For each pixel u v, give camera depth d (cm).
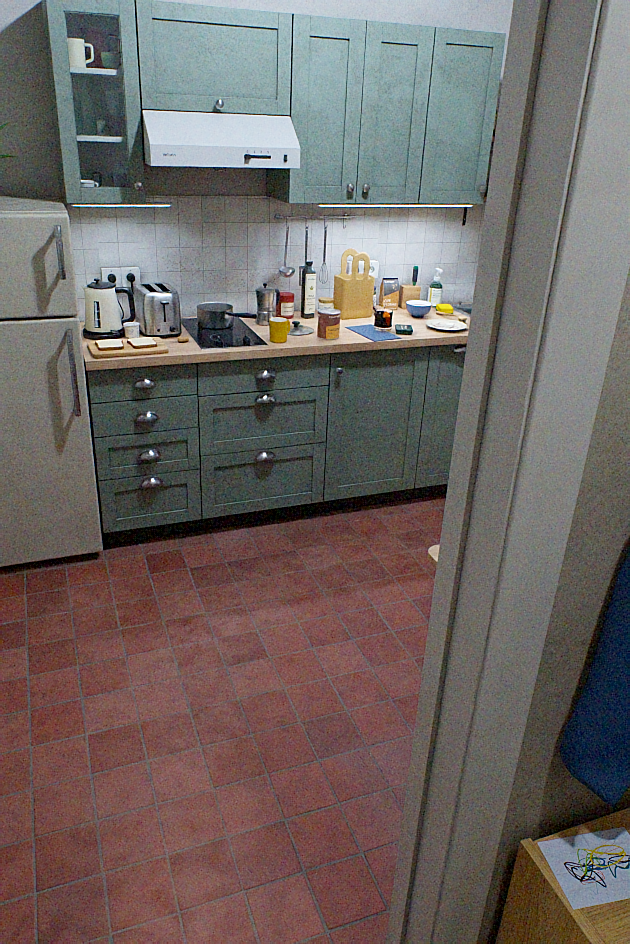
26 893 182.7
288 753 226.1
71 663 258.8
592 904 121.4
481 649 108.3
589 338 88.2
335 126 305.3
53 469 293.4
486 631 106.8
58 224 256.0
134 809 206.0
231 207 334.9
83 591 297.7
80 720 234.9
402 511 369.2
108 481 309.4
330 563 323.5
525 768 125.7
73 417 287.2
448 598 113.6
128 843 196.3
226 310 327.3
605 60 74.1
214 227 336.0
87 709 239.4
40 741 226.5
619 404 96.8
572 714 121.2
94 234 319.2
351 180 316.6
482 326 96.0
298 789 214.1
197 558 322.8
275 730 234.3
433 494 385.3
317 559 326.0
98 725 233.4
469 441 102.4
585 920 118.9
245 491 336.4
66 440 290.2
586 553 107.3
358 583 310.6
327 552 331.5
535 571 102.7
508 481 96.6
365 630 282.2
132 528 323.0
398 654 270.1
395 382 339.9
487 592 104.8
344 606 295.3
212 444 319.3
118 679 252.4
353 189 315.4
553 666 116.2
